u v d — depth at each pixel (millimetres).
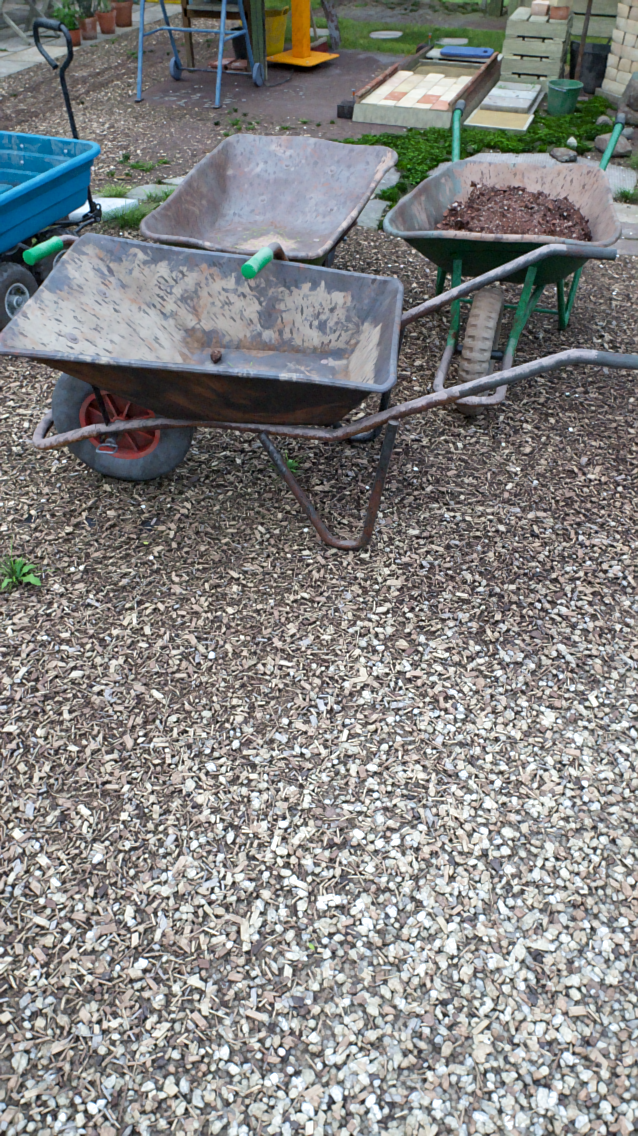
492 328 2293
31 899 1428
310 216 2906
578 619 1918
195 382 1814
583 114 5087
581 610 1938
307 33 6027
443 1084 1211
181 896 1438
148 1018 1290
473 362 2306
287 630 1890
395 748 1656
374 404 2610
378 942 1368
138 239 3612
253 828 1522
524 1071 1223
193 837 1514
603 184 2656
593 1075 1218
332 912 1406
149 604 1953
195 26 7423
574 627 1899
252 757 1637
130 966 1337
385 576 2020
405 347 2876
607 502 2258
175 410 1926
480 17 7783
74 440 2124
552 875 1466
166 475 2350
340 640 1867
